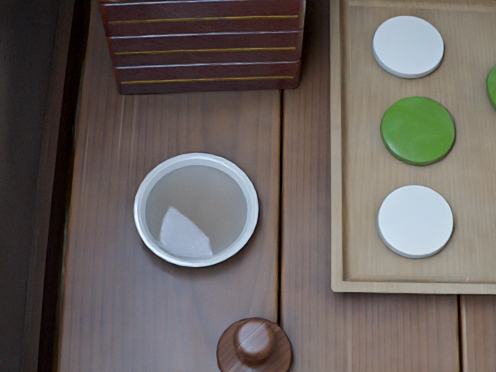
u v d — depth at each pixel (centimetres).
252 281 90.5
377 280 89.8
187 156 92.0
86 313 89.1
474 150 94.4
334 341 89.0
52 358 113.6
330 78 95.0
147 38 87.2
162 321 89.1
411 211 91.1
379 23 98.6
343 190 91.8
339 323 89.5
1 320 95.4
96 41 98.0
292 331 89.2
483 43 98.3
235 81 94.8
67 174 119.5
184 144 94.6
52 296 112.2
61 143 115.2
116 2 82.2
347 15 98.7
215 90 96.2
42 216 109.2
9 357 98.7
